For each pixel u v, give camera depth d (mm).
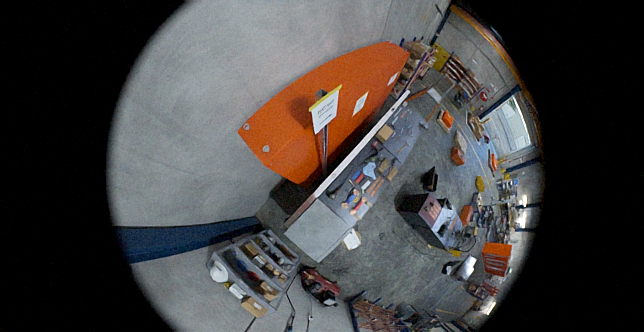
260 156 807
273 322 737
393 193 2779
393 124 2118
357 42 1020
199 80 343
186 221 797
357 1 389
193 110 439
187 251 690
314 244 1229
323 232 1254
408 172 2868
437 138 3067
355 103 1241
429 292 2051
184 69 200
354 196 1849
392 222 2654
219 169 995
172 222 572
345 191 1905
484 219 1970
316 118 611
